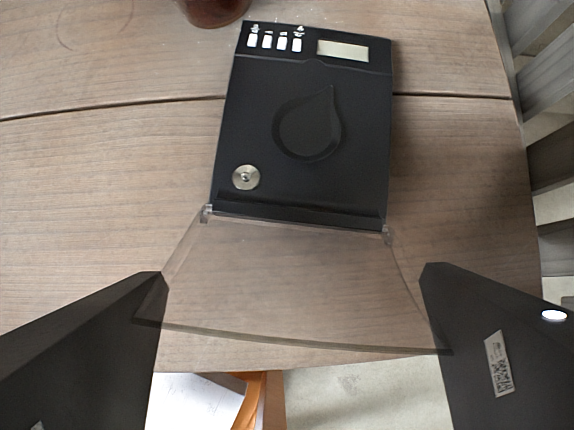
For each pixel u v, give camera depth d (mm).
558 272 310
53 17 193
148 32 193
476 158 189
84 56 188
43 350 50
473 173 187
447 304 91
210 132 184
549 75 328
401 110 191
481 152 190
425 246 179
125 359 79
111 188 176
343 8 202
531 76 359
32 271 166
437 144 189
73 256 169
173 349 164
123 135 181
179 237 174
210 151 182
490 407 66
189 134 183
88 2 195
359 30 199
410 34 201
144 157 180
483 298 72
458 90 196
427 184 185
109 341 72
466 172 187
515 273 179
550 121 1203
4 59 186
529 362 54
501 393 62
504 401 61
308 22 198
